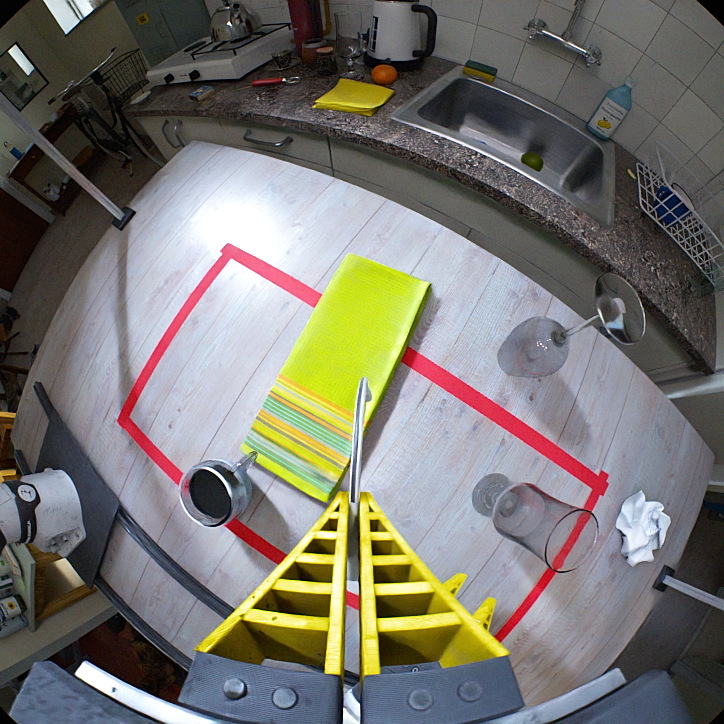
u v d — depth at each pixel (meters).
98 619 0.657
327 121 0.460
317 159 0.622
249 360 0.415
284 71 0.530
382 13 0.347
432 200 0.580
